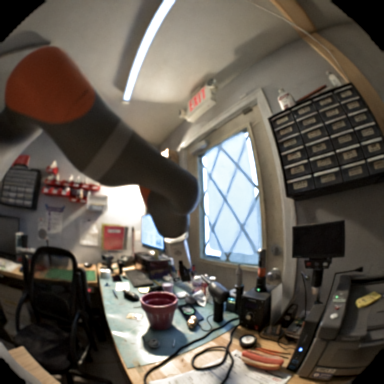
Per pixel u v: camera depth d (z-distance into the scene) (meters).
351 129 0.281
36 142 1.130
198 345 0.336
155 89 1.150
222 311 0.488
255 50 0.679
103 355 0.683
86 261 1.363
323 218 0.502
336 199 0.453
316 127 0.411
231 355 0.263
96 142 0.201
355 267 0.316
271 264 0.723
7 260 0.585
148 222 1.328
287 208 0.659
